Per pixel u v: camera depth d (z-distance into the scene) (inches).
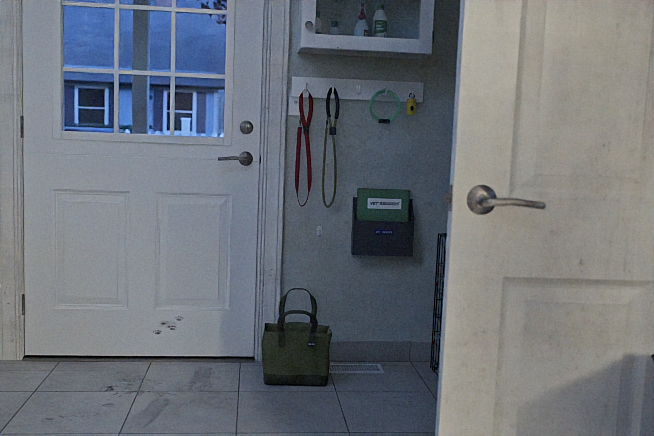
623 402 62.86
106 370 122.70
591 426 62.78
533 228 60.26
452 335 60.85
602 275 61.15
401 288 132.53
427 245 132.09
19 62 120.70
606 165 60.16
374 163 129.29
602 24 58.77
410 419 106.71
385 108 128.34
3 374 118.76
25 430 97.60
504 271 60.52
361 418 106.35
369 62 127.10
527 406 62.16
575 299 61.42
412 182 130.42
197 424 101.83
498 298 60.75
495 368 61.46
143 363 127.08
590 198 60.44
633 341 62.36
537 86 59.07
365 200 128.77
